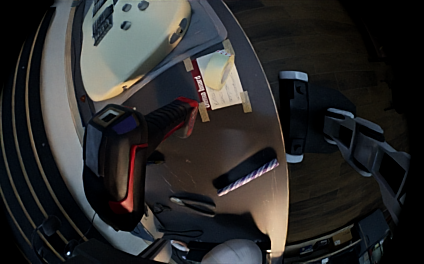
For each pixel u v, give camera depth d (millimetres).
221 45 161
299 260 1156
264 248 275
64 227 219
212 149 238
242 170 235
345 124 316
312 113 614
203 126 227
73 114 338
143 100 244
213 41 158
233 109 199
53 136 267
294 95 590
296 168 944
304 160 894
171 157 276
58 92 274
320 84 622
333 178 823
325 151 657
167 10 114
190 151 255
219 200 281
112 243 382
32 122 164
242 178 233
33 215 115
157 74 208
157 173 310
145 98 240
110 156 73
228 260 118
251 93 180
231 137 218
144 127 91
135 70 175
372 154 157
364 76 335
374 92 314
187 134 216
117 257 56
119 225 91
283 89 693
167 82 214
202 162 256
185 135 217
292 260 1231
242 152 222
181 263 598
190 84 204
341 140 395
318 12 289
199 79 195
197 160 258
